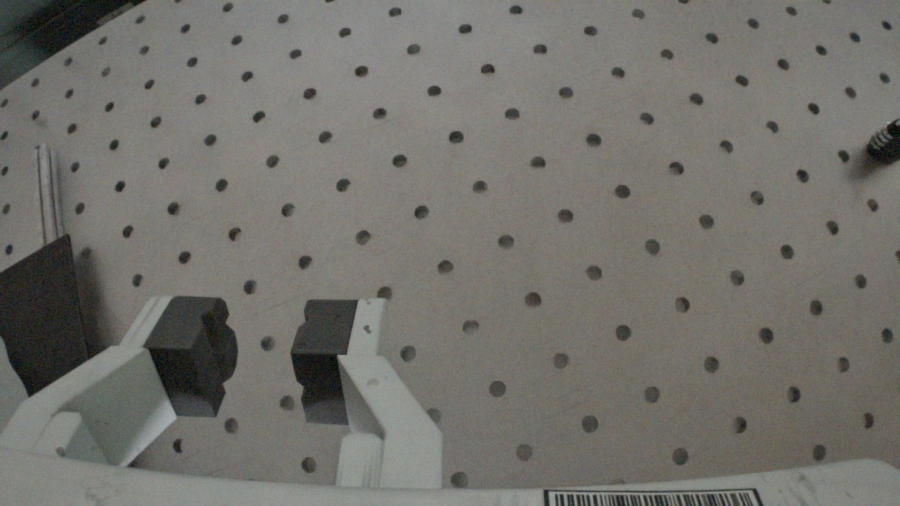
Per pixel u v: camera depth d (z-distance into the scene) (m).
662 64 0.474
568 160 0.458
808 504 0.055
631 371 0.407
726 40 0.476
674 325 0.412
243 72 0.518
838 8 0.476
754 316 0.407
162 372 0.094
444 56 0.498
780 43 0.470
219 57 0.528
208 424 0.428
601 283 0.427
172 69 0.531
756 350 0.400
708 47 0.475
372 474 0.070
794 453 0.375
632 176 0.448
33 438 0.071
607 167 0.453
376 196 0.466
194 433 0.427
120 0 0.798
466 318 0.431
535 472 0.394
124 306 0.464
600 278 0.428
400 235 0.455
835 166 0.432
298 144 0.488
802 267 0.412
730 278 0.429
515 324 0.426
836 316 0.398
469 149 0.469
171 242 0.476
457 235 0.450
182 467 0.420
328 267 0.454
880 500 0.053
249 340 0.444
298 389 0.429
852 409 0.377
